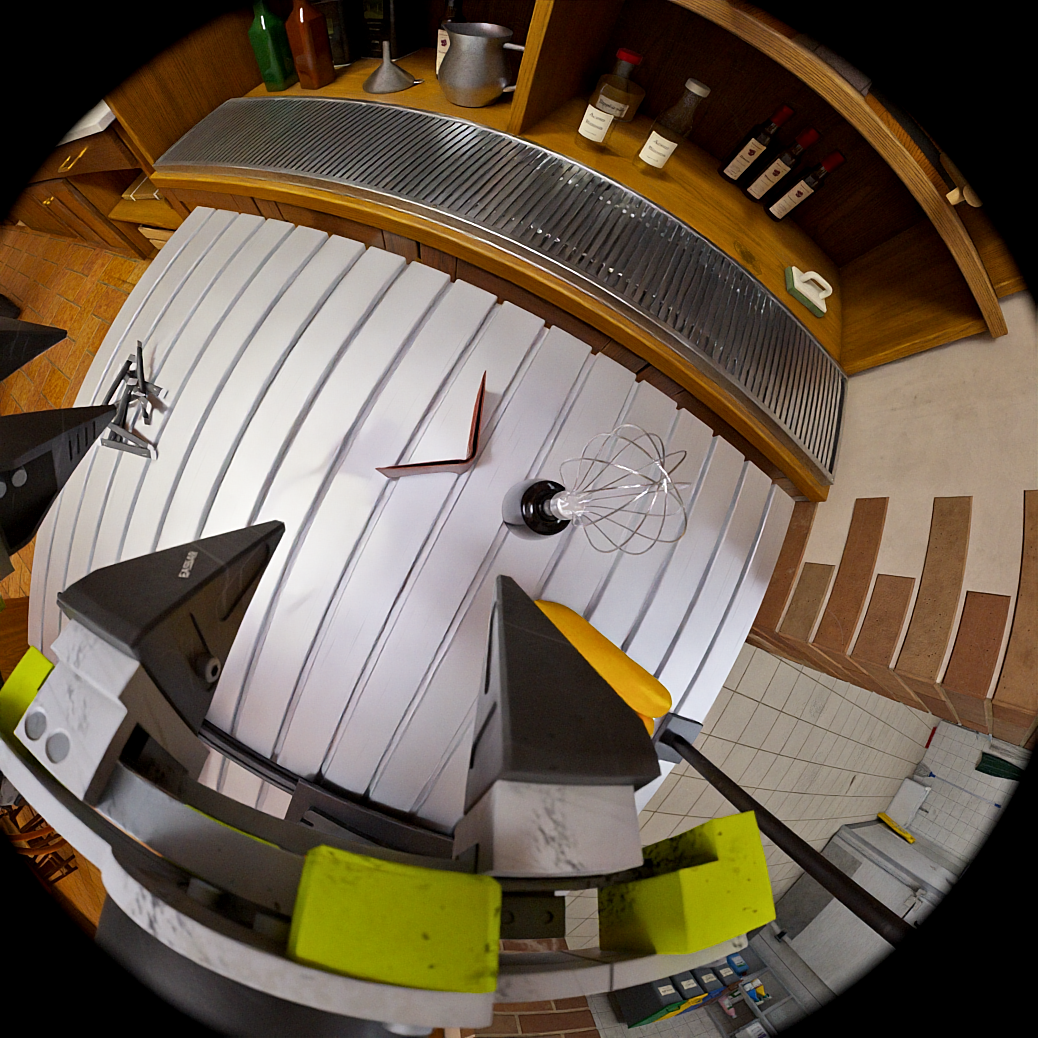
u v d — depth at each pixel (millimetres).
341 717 340
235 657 321
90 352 859
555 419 362
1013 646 101
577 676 68
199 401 312
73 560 283
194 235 302
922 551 269
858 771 1440
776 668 1250
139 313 296
